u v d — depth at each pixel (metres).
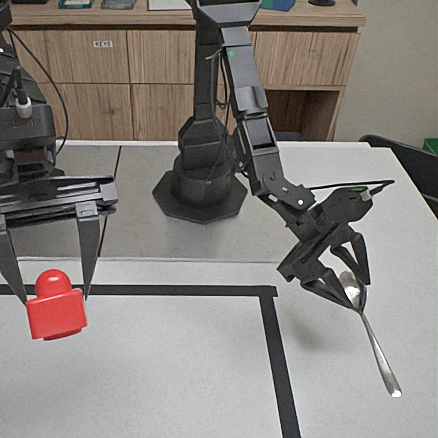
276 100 1.988
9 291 0.771
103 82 1.542
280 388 0.633
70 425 0.594
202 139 0.871
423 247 0.851
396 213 0.928
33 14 1.380
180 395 0.626
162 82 1.536
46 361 0.667
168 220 0.898
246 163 0.609
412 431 0.586
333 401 0.618
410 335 0.700
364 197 0.505
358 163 1.071
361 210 0.509
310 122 1.897
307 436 0.582
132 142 1.155
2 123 0.321
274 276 0.795
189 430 0.589
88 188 0.428
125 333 0.704
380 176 1.030
